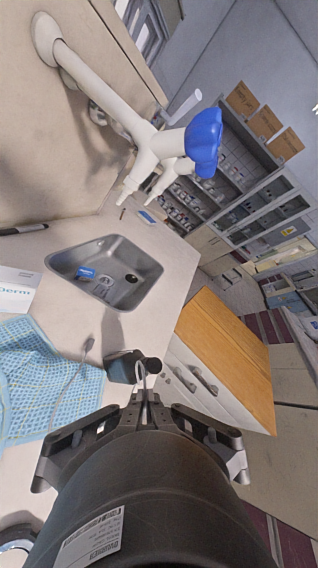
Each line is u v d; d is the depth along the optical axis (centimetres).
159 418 10.7
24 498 18.6
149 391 16.6
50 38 17.1
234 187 237.3
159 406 13.2
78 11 17.8
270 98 305.5
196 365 69.3
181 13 214.4
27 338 27.6
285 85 290.7
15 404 22.2
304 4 220.7
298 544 71.3
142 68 27.6
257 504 86.6
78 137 30.8
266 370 90.7
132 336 40.5
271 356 146.8
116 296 63.5
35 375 23.8
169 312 55.0
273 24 256.0
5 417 20.7
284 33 258.3
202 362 66.5
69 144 30.8
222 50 286.3
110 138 36.3
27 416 22.3
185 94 335.4
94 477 5.1
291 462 90.8
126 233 70.9
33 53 18.2
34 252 38.7
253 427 67.8
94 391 28.6
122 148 41.9
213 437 9.9
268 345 157.4
